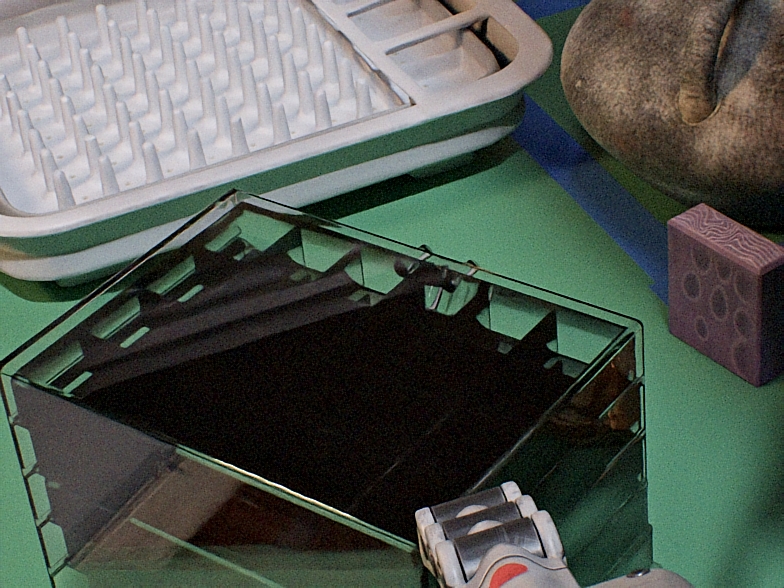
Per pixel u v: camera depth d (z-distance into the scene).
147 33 1.280
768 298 0.962
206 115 1.179
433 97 1.115
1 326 1.101
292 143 1.111
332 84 1.201
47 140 1.190
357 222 1.154
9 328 1.099
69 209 1.078
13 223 1.053
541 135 1.214
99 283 1.127
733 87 1.019
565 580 0.371
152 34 1.255
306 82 1.163
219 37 1.215
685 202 1.087
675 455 0.954
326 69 1.197
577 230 1.124
